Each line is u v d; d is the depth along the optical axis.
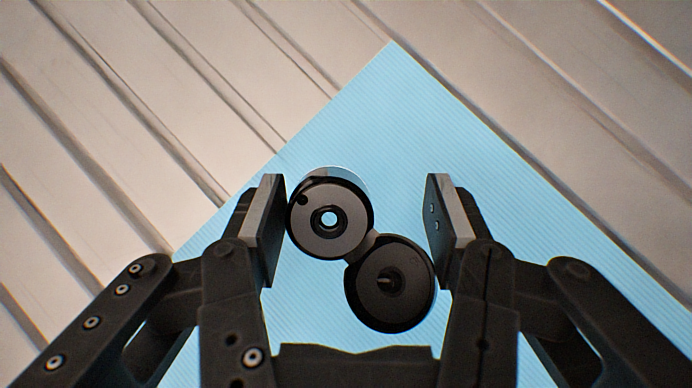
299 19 0.223
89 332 0.073
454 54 0.213
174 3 0.232
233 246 0.094
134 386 0.080
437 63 0.214
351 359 0.069
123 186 0.223
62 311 0.220
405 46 0.221
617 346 0.068
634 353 0.066
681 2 0.205
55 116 0.233
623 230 0.196
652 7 0.206
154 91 0.227
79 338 0.072
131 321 0.077
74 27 0.236
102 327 0.074
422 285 0.117
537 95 0.207
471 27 0.214
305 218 0.125
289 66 0.221
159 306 0.088
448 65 0.213
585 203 0.200
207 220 0.217
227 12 0.228
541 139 0.204
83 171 0.227
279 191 0.123
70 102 0.232
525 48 0.214
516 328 0.066
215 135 0.221
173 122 0.224
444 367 0.060
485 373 0.059
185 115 0.224
